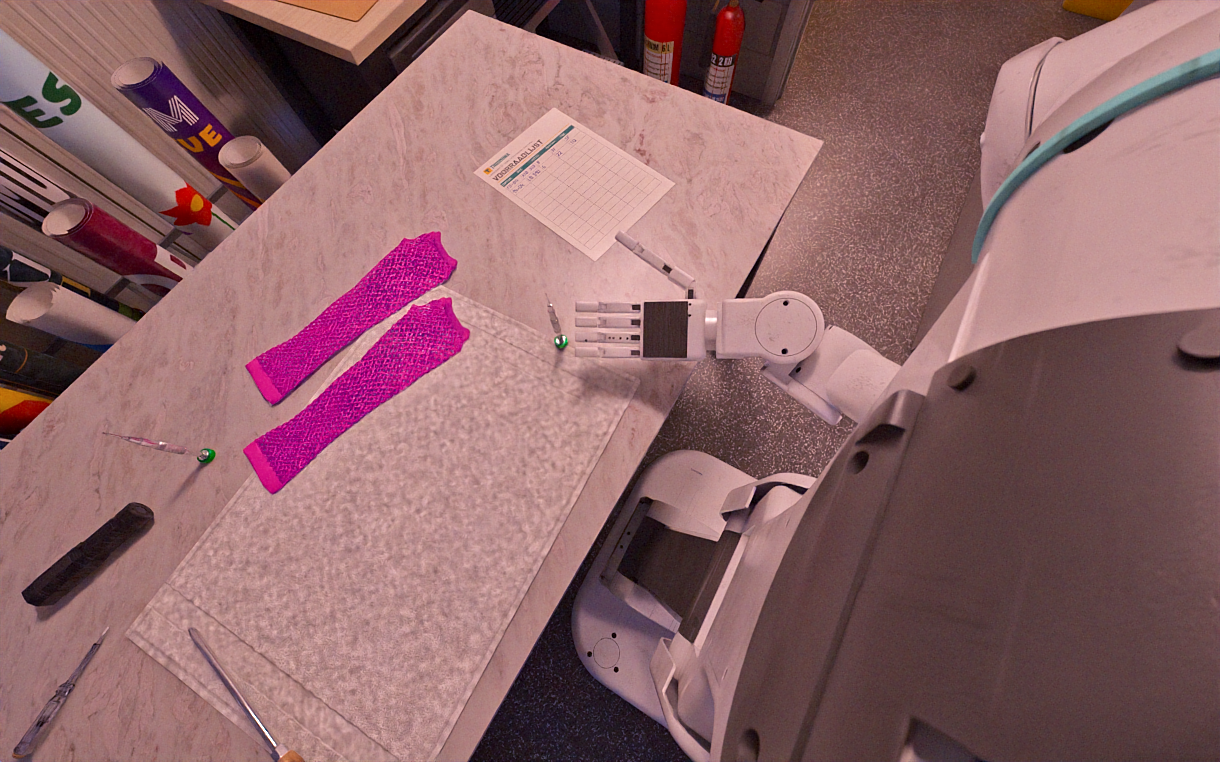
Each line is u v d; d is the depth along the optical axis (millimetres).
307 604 558
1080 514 60
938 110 1863
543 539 575
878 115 1866
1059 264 89
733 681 175
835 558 101
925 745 64
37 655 553
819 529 112
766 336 504
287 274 742
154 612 562
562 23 2087
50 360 920
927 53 1986
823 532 110
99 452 644
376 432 635
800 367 534
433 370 666
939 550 73
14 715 531
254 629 550
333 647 540
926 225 1662
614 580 847
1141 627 51
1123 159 90
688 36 1850
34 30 890
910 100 1889
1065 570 58
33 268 936
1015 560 63
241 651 542
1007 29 2022
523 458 613
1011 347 83
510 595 553
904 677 67
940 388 96
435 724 508
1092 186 93
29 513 616
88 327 815
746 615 214
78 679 542
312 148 1467
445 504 595
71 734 522
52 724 526
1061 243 92
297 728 512
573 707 1169
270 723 515
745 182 774
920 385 119
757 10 1648
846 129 1845
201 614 559
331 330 691
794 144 801
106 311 845
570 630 1233
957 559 70
